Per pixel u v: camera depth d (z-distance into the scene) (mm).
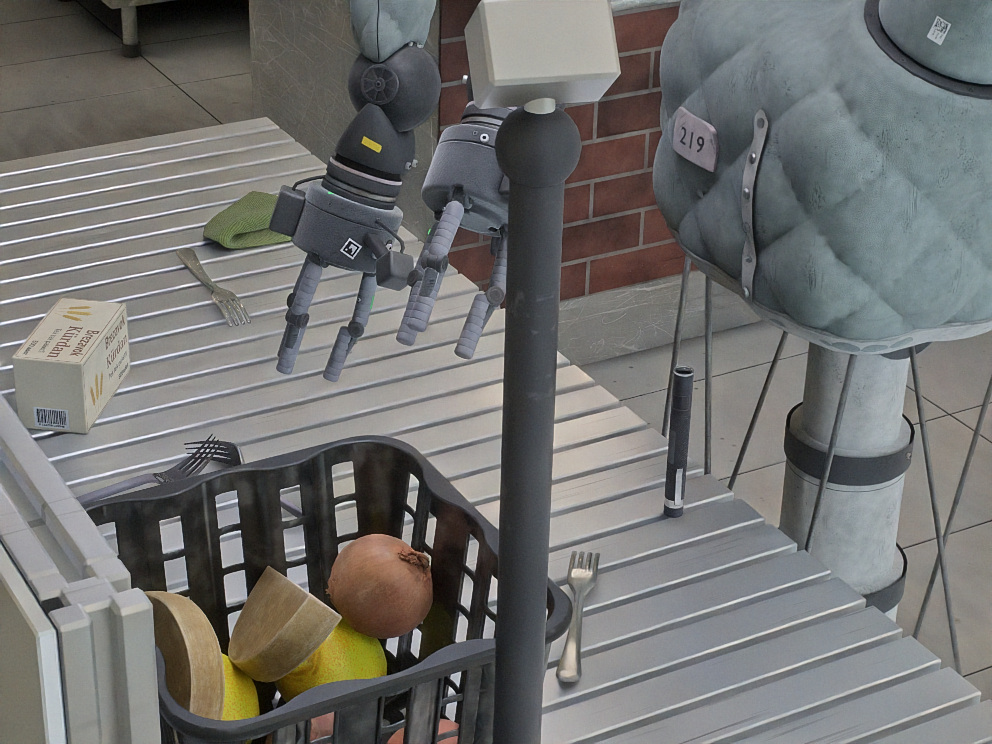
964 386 3717
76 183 2368
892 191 1716
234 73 5062
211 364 1987
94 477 1799
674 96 1905
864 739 1508
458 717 1467
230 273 2167
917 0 1667
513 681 754
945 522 3308
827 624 1628
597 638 1603
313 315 2085
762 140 1777
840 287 1759
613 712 1521
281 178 2395
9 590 622
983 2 1628
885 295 1767
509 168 660
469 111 1527
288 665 1381
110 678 629
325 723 1380
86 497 1746
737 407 3628
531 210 667
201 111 4830
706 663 1578
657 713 1524
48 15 5416
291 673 1427
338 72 3638
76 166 2412
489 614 1395
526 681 754
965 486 3409
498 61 634
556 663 1582
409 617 1425
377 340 2040
